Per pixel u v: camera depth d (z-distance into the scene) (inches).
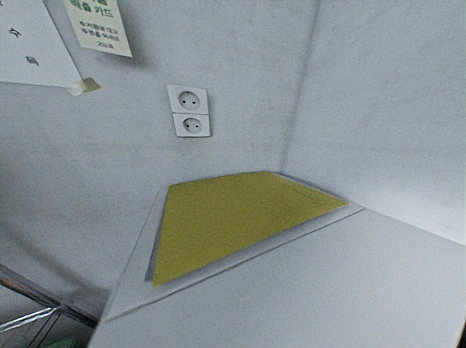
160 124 9.10
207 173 12.49
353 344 2.48
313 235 5.22
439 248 4.61
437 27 5.63
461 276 3.69
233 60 9.06
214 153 11.80
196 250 4.24
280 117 12.84
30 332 12.90
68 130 7.45
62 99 6.84
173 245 4.43
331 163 10.78
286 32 9.56
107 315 2.89
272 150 14.46
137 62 7.29
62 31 5.92
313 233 5.33
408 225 5.81
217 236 4.79
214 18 7.70
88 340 17.15
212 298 3.19
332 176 10.89
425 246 4.70
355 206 7.38
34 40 5.72
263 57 9.73
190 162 11.29
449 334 2.61
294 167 14.60
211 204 7.02
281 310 2.97
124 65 7.15
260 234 4.86
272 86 11.04
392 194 7.80
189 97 8.98
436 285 3.47
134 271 3.83
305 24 9.82
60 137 7.46
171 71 8.04
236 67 9.33
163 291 3.33
